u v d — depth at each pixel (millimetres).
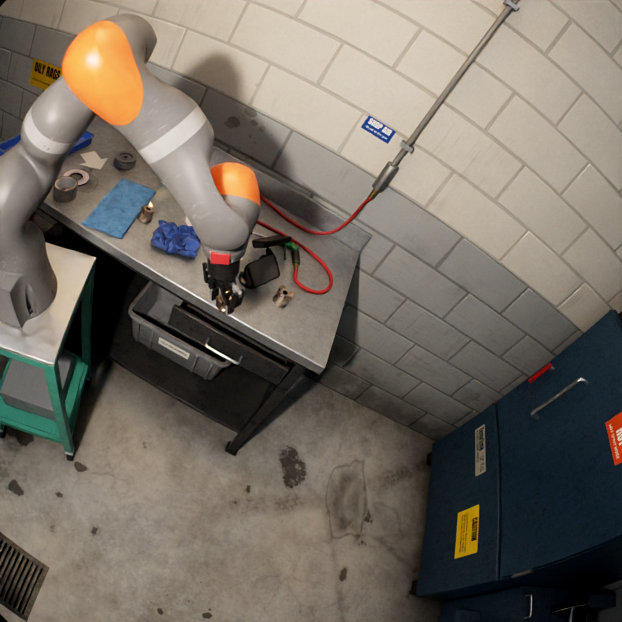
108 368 1703
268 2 1103
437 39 1092
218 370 1648
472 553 1454
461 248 1595
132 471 1461
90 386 1594
